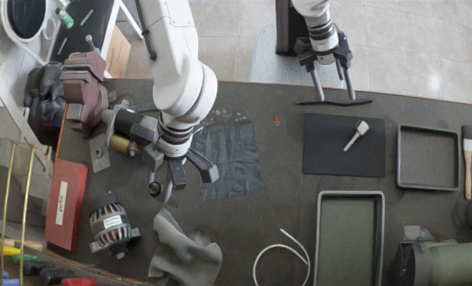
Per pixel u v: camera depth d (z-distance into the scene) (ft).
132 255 3.095
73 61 3.202
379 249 2.650
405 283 2.261
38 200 5.477
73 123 3.266
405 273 2.336
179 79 1.496
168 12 1.507
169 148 1.771
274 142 3.221
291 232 2.980
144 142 1.884
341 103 3.206
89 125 3.367
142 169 3.317
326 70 5.444
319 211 2.777
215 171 1.890
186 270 2.991
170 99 1.515
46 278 1.522
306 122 3.217
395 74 6.156
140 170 3.317
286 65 5.554
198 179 3.219
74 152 3.476
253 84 3.403
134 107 3.492
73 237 3.111
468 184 2.778
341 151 3.100
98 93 3.514
